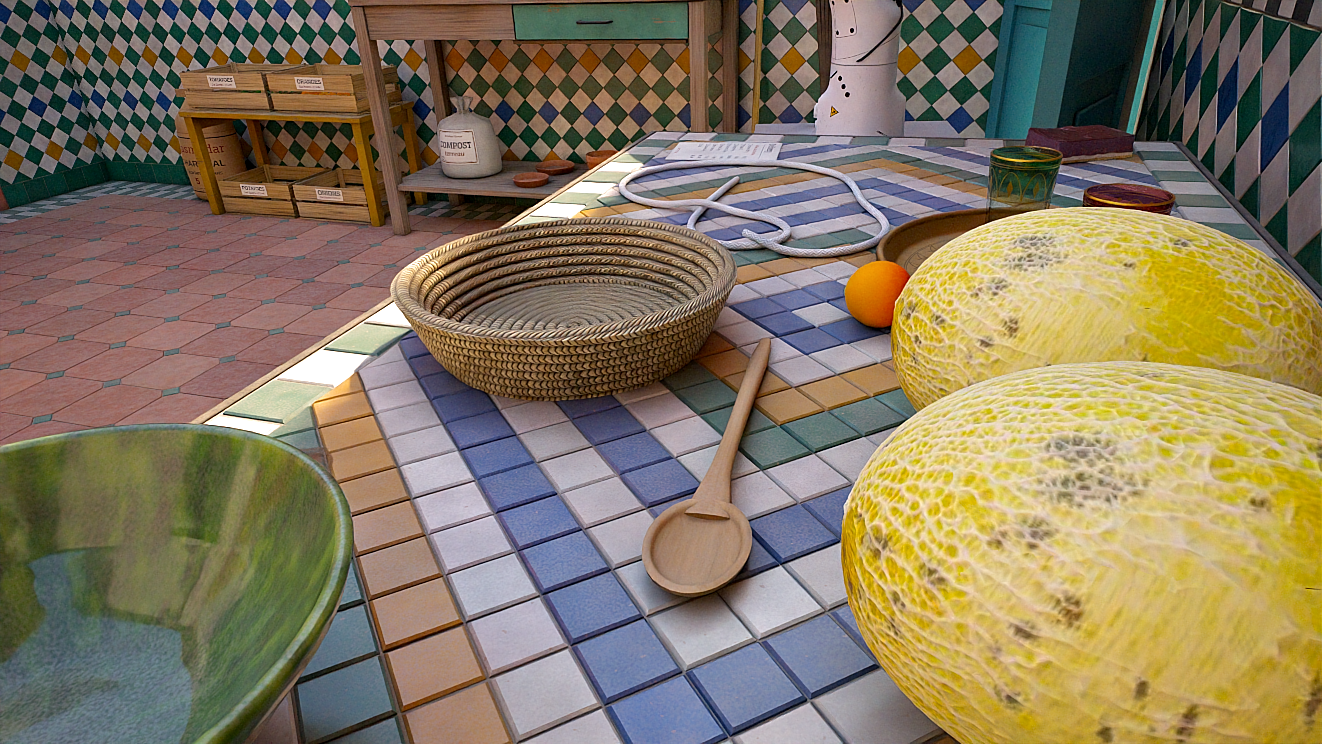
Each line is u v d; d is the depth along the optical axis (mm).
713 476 433
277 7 3651
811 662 341
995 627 229
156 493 347
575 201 965
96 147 4301
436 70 3491
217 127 3807
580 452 488
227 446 344
